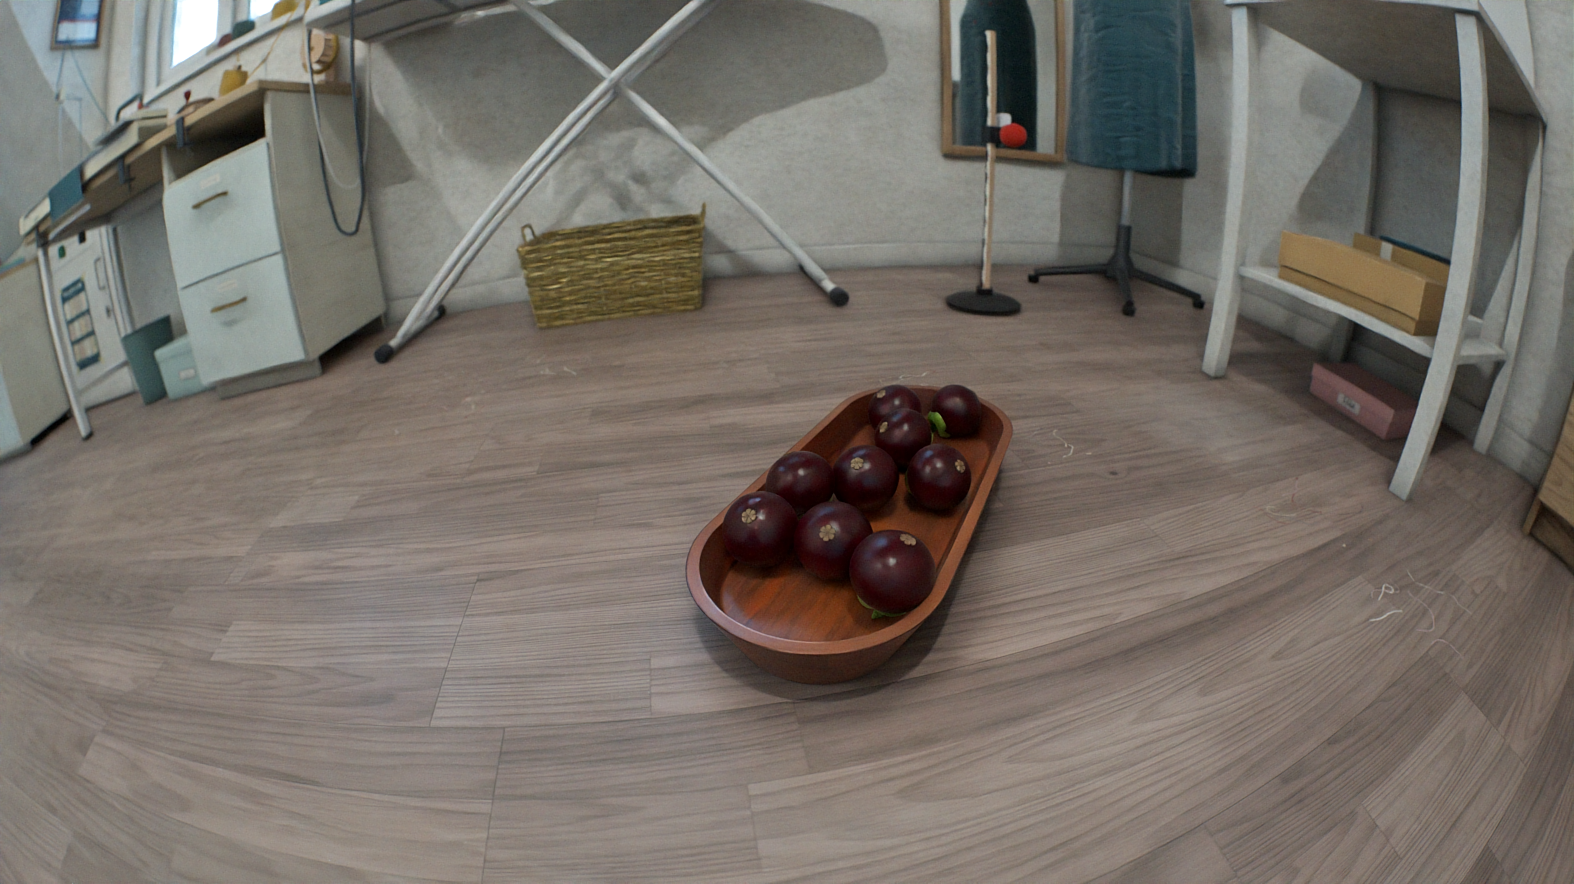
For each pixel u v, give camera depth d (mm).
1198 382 917
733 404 865
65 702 233
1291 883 208
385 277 1467
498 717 376
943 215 1725
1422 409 499
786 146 1553
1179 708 356
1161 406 827
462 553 553
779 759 357
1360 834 213
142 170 782
